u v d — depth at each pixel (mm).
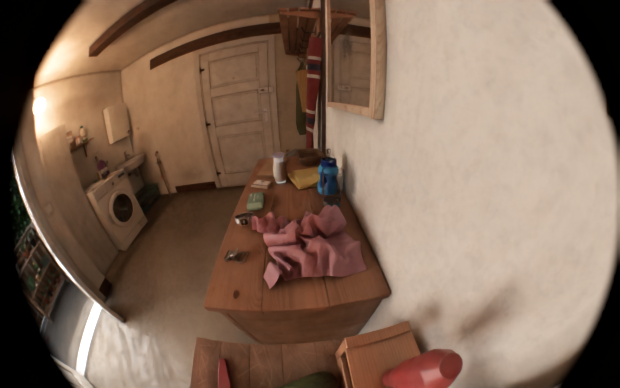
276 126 2139
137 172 1813
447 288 166
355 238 457
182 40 1210
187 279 1143
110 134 1213
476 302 115
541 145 50
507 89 67
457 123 141
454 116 143
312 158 852
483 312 101
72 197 539
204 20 1026
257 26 1368
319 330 433
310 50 819
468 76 104
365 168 438
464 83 113
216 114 1924
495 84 77
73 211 548
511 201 88
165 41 1083
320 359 210
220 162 2289
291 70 1776
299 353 220
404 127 247
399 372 78
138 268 1104
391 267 324
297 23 858
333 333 475
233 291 317
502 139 89
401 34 177
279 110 2040
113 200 1085
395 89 246
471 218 138
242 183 2521
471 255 135
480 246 124
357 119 449
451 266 165
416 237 243
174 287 1049
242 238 456
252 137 2184
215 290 313
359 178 490
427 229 216
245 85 1791
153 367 435
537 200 60
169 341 659
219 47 1423
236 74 1692
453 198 165
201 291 1075
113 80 972
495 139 97
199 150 2133
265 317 336
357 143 475
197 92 1687
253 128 2116
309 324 388
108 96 997
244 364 191
